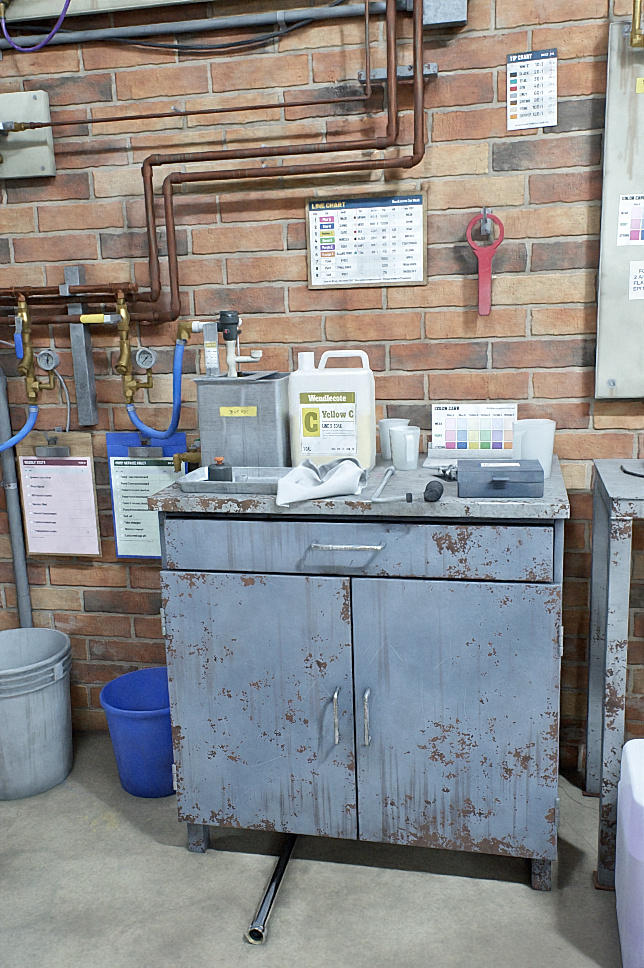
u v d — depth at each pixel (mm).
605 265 2010
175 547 1855
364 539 1761
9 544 2565
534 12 1972
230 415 2004
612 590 1738
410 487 1837
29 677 2235
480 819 1839
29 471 2454
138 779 2264
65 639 2413
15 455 2497
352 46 2068
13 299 2345
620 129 1944
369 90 2004
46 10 2159
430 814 1862
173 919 1830
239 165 2184
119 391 2385
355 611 1799
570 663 2278
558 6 1959
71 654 2601
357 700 1841
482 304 2080
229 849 2053
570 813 2149
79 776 2398
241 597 1847
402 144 2091
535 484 1697
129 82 2198
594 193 2024
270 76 2122
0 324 2372
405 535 1740
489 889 1886
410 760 1845
